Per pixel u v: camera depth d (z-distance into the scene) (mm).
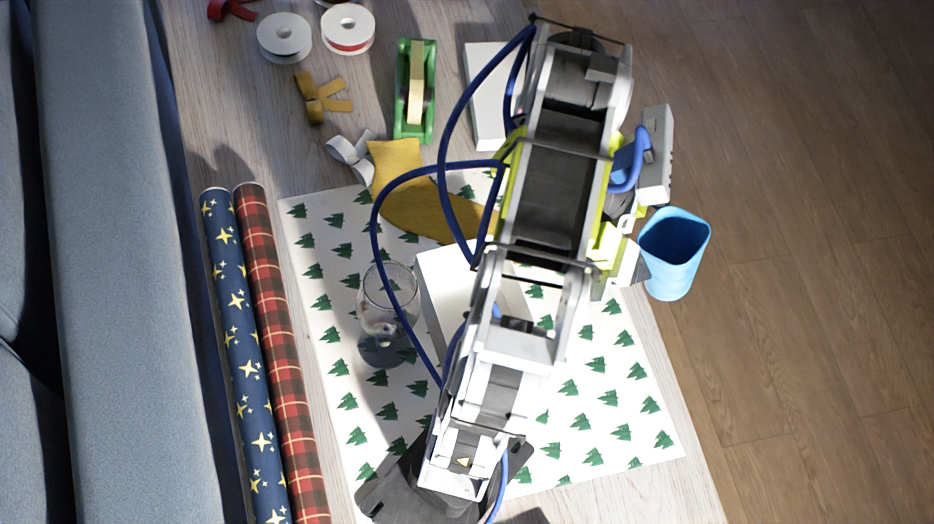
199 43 1198
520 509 985
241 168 1129
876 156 2069
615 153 717
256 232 1047
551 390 606
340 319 1059
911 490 1776
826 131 2088
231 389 1023
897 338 1898
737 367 1858
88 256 998
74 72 1088
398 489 977
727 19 2201
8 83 1142
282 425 970
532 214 574
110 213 1019
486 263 557
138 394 943
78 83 1083
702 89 2116
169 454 922
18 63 1201
